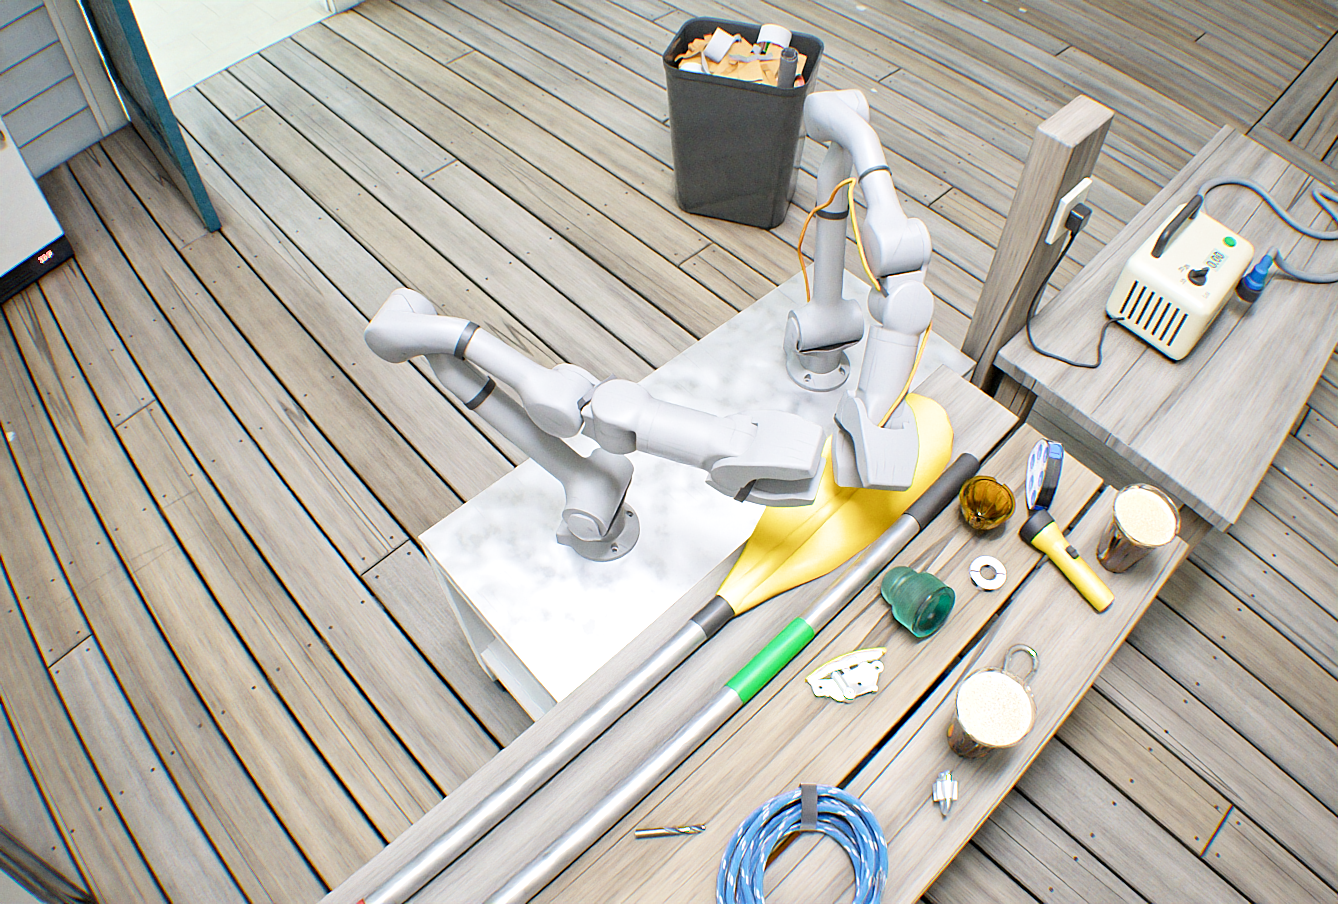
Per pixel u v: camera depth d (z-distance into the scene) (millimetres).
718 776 1053
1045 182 1205
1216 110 3031
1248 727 1708
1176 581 1916
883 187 1091
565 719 1095
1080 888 1542
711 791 1043
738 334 1550
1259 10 3594
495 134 2858
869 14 3323
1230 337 1516
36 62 2605
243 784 1664
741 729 1087
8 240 2320
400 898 943
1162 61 3221
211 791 1651
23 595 1892
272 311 2410
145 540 1986
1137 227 1684
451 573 1289
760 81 2203
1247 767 1657
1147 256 1417
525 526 1334
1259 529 1989
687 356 1522
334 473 2098
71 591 1914
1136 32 3348
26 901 1185
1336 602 1867
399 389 2244
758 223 2549
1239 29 3451
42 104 2717
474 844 1004
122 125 3004
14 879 1204
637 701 1108
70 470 2103
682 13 3311
